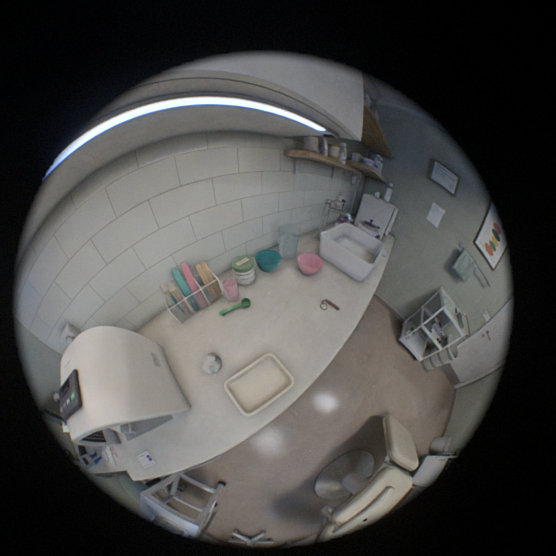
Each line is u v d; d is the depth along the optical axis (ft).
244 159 1.023
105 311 0.940
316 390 3.386
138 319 1.373
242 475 1.755
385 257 2.415
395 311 4.640
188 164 0.758
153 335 1.401
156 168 0.599
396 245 3.424
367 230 2.469
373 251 2.284
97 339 0.552
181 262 1.433
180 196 0.946
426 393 2.255
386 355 3.737
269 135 0.884
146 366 0.828
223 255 1.808
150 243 1.032
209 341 1.395
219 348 1.353
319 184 1.971
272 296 1.745
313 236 2.701
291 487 1.403
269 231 2.077
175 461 0.551
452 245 1.377
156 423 0.784
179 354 1.289
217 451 0.717
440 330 2.314
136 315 1.323
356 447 1.995
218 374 1.191
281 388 1.100
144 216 0.826
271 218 1.913
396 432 1.311
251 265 1.630
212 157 0.833
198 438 0.780
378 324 4.543
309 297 1.730
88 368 0.366
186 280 1.636
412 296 3.644
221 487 1.233
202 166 0.853
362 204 2.714
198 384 1.117
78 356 0.357
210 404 1.008
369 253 2.312
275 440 2.540
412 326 3.864
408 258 3.222
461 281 1.393
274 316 1.576
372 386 3.177
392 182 2.175
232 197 1.312
